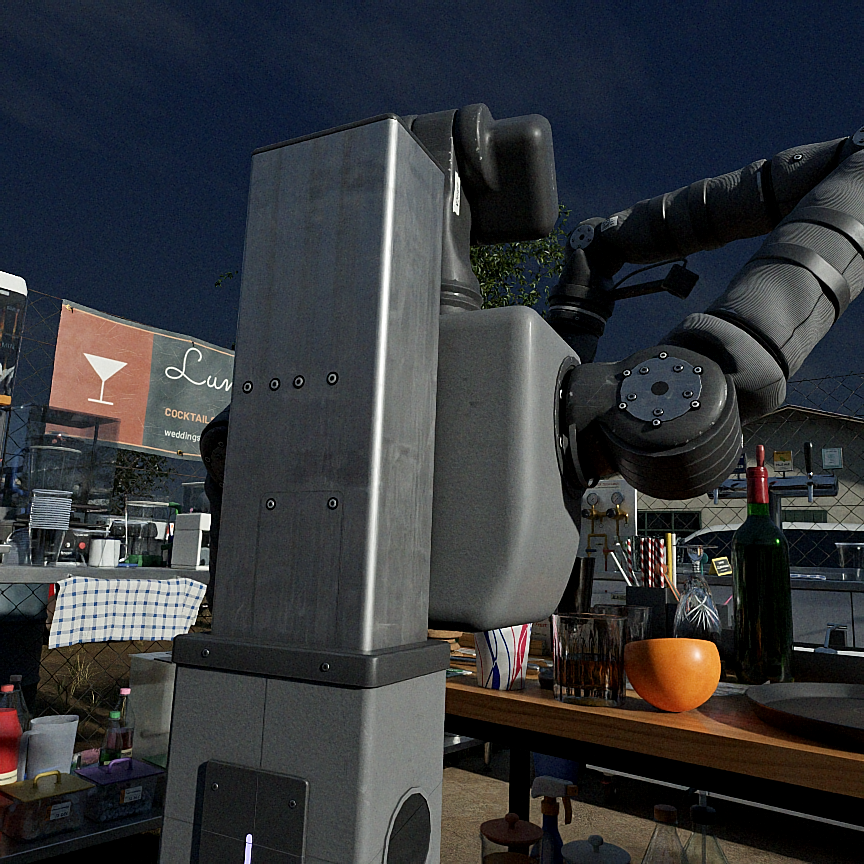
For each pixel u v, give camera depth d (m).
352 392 0.417
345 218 0.442
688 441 0.471
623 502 3.473
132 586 1.896
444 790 2.947
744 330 0.500
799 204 0.547
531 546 0.465
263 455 0.438
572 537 0.544
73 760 2.349
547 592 0.526
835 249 0.508
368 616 0.391
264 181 0.477
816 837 2.577
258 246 0.469
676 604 1.224
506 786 3.033
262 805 0.379
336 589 0.400
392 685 0.384
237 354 0.462
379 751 0.369
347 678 0.370
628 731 0.726
